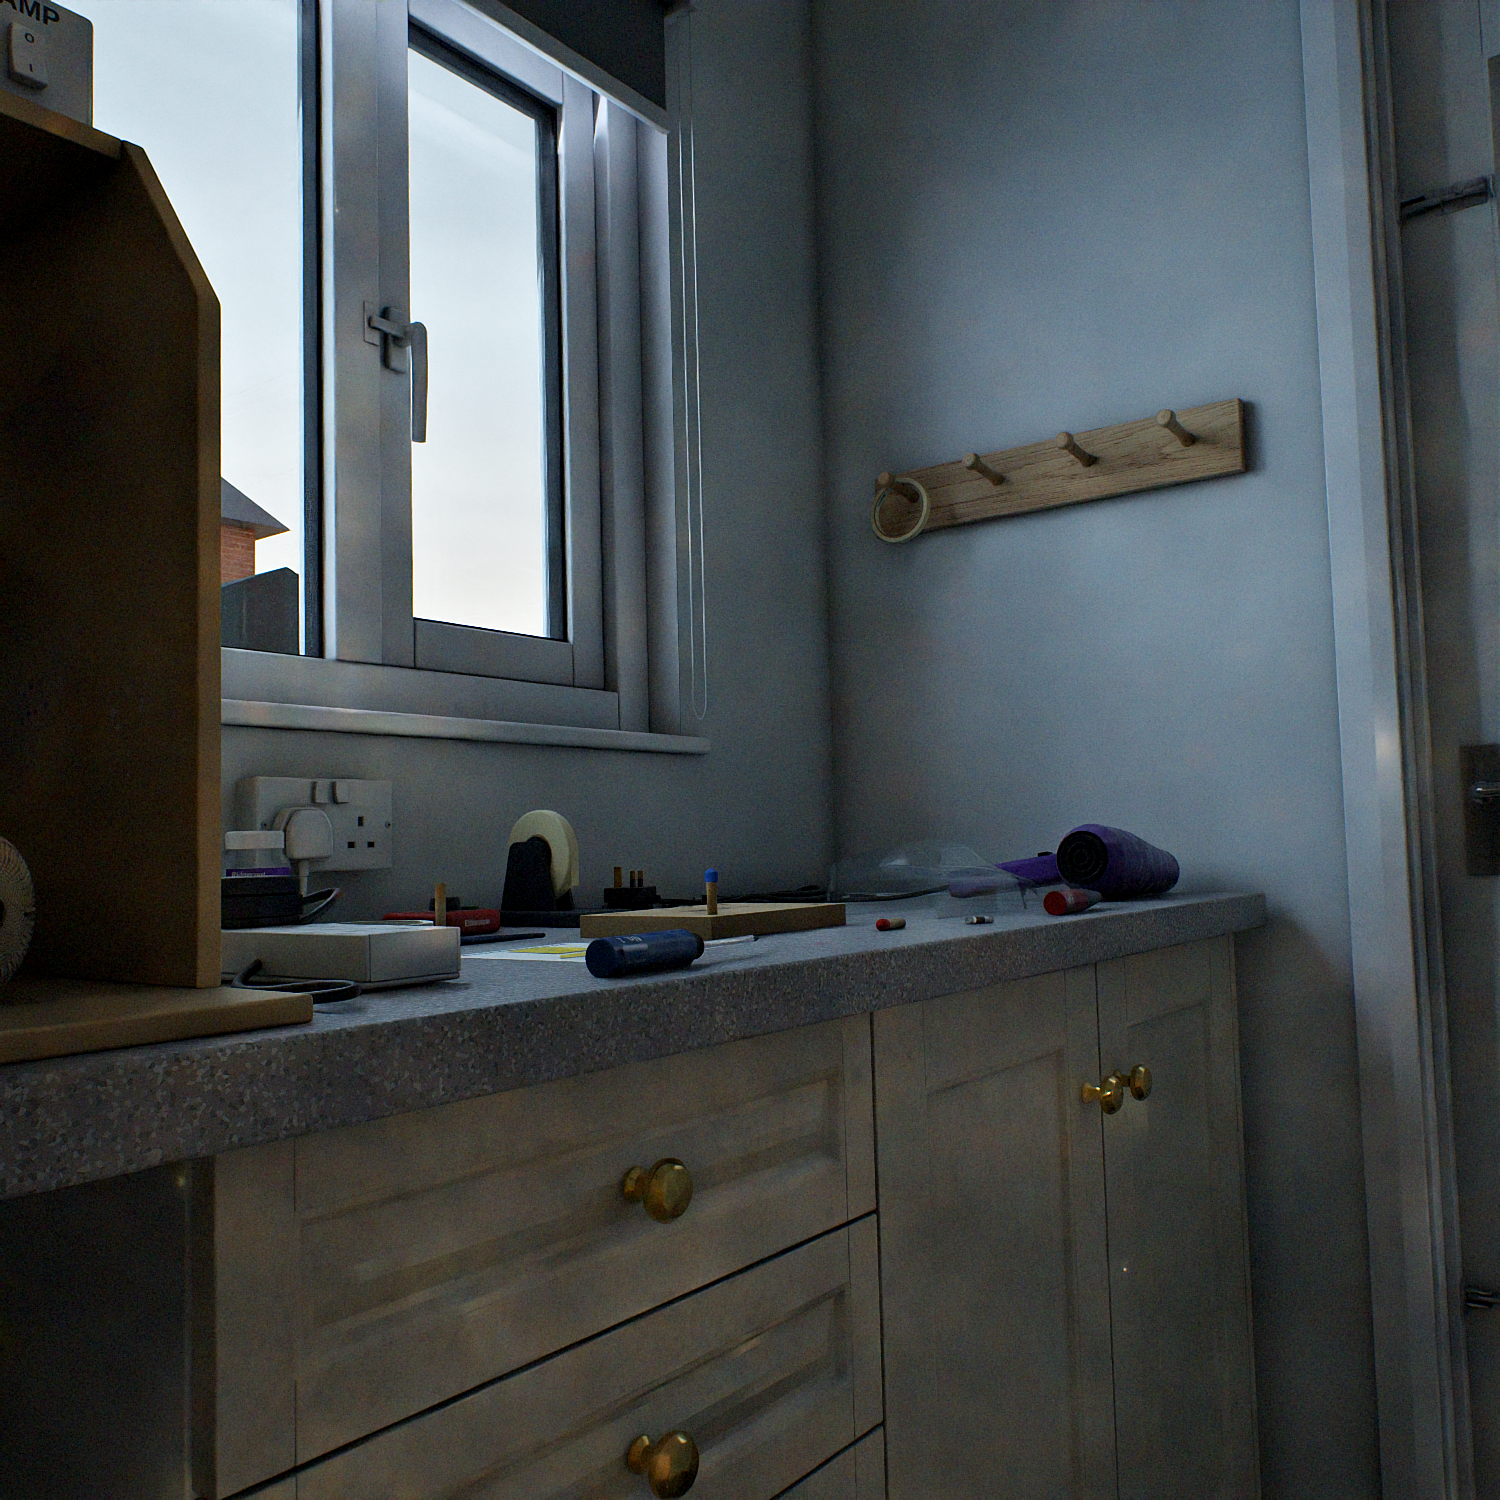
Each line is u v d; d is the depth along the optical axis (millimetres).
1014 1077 1111
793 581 1904
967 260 1851
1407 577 1533
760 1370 804
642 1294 721
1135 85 1711
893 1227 930
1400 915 1478
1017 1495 1057
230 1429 526
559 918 1205
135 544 634
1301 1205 1539
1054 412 1763
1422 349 1563
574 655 1640
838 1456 862
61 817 669
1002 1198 1067
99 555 655
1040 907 1340
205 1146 483
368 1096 540
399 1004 612
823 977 809
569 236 1677
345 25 1390
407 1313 604
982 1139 1046
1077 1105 1191
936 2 1896
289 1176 554
